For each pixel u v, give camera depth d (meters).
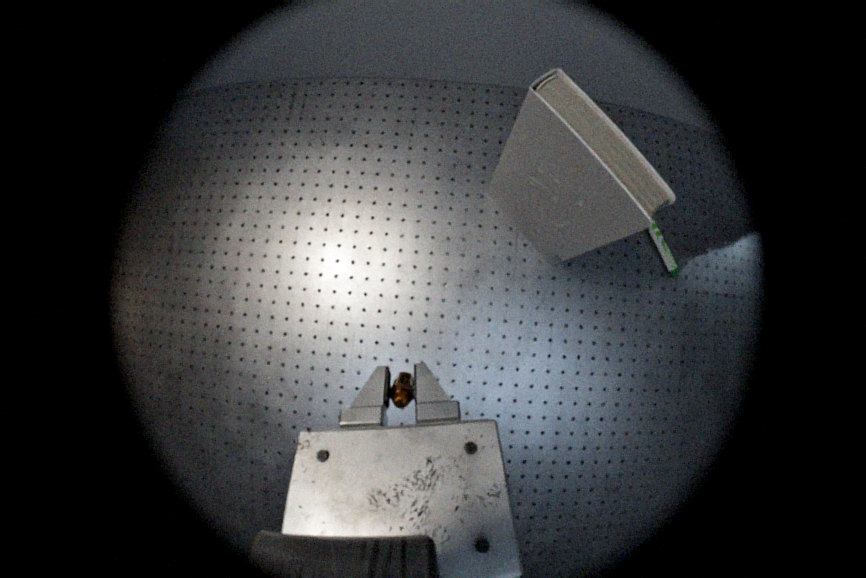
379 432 0.149
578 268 0.461
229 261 0.459
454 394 0.449
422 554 0.053
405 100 0.477
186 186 0.467
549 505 0.439
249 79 0.472
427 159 0.470
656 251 0.464
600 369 0.452
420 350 0.453
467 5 0.328
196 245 0.461
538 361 0.453
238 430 0.446
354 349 0.452
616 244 0.464
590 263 0.462
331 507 0.124
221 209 0.464
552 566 0.432
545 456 0.444
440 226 0.464
